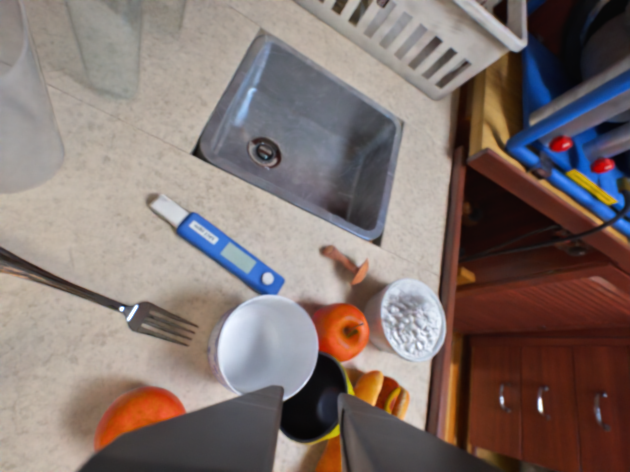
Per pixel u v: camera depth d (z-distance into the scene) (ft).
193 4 1.357
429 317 1.094
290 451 1.015
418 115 1.813
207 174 1.164
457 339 5.408
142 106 1.132
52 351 0.837
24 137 0.949
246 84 1.616
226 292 1.072
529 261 3.106
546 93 1.975
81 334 0.873
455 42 1.583
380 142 1.808
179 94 1.208
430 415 1.261
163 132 1.138
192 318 1.004
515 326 4.243
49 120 0.991
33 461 0.764
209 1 1.399
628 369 3.356
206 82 1.274
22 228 0.884
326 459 0.980
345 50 1.701
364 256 1.363
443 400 1.261
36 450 0.772
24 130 0.954
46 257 0.889
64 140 0.993
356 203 1.750
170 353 0.951
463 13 1.461
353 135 1.875
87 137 1.024
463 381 5.203
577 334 3.897
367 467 0.194
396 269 1.418
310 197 1.708
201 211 1.115
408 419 1.229
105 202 0.992
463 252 3.865
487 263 3.531
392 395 1.055
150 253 1.006
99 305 0.909
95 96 1.072
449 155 1.830
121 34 1.176
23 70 1.000
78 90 1.054
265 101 1.763
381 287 1.354
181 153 1.144
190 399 0.939
